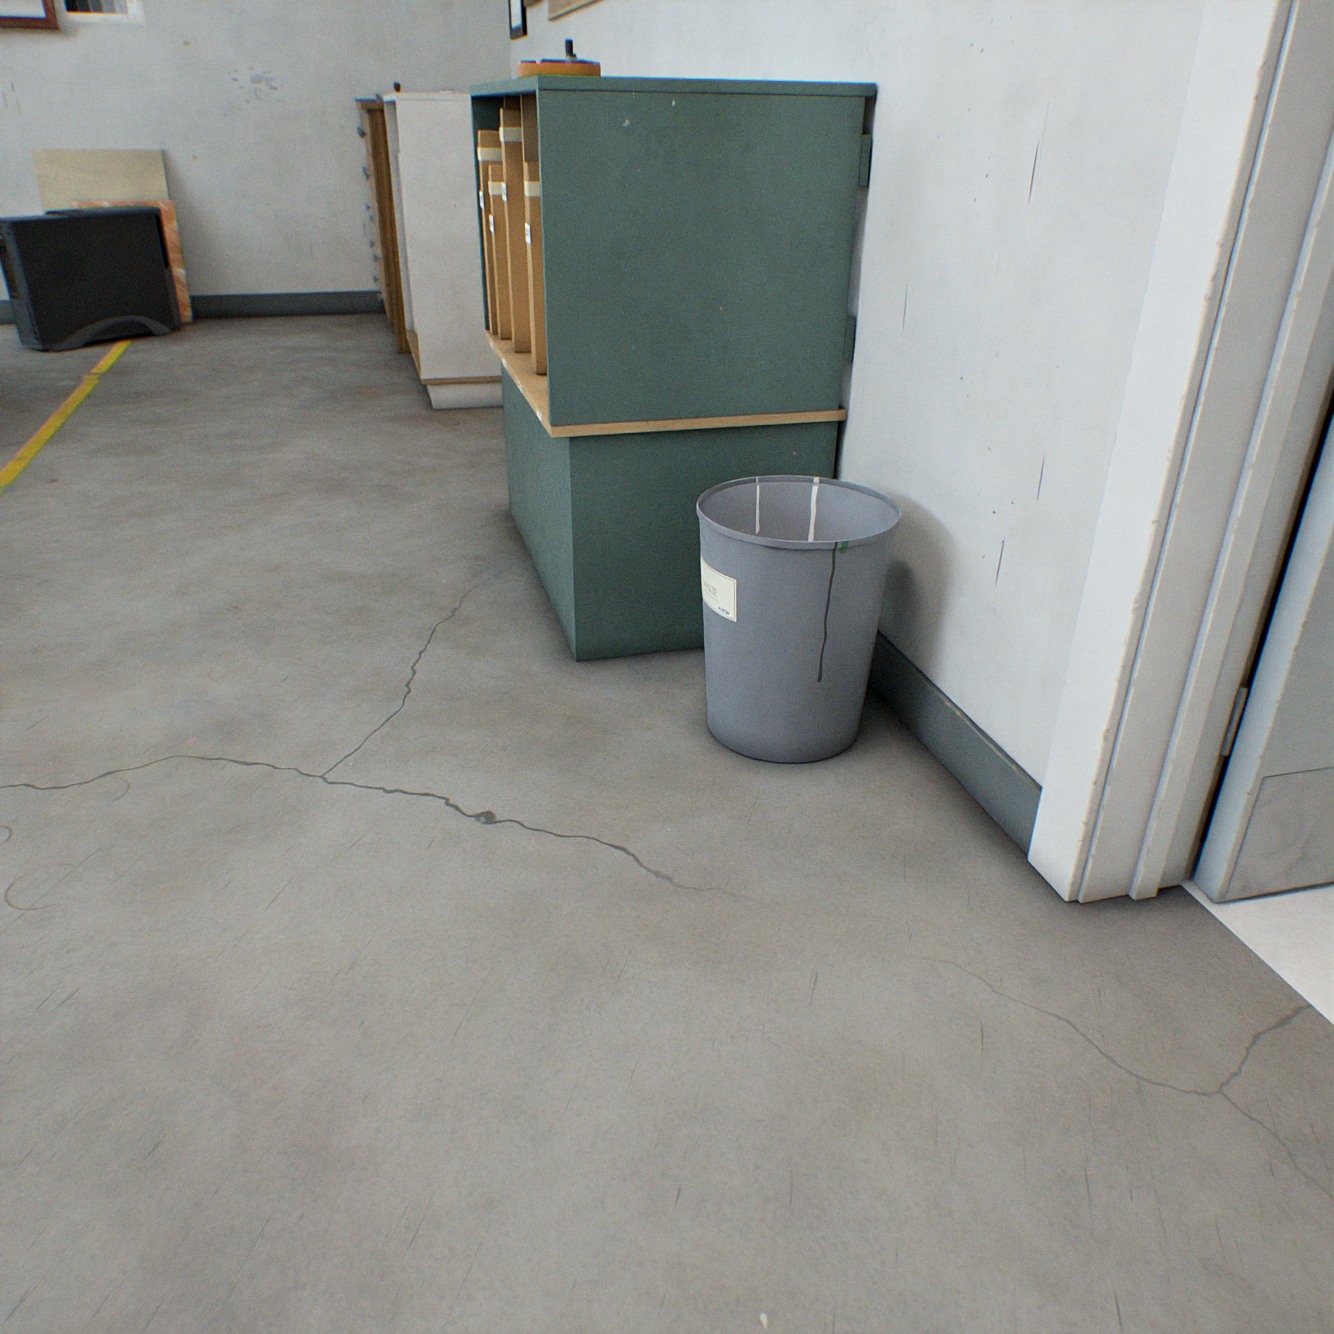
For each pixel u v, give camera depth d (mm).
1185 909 1300
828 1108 1032
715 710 1612
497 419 3328
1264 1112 1035
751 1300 863
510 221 2043
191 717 1676
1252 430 1056
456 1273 880
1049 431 1262
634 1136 1000
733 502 1629
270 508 2557
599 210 1535
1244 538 1100
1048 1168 976
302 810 1458
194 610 2032
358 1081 1053
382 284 4516
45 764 1551
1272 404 1034
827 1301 864
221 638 1927
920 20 1435
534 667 1843
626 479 1739
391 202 3954
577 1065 1074
